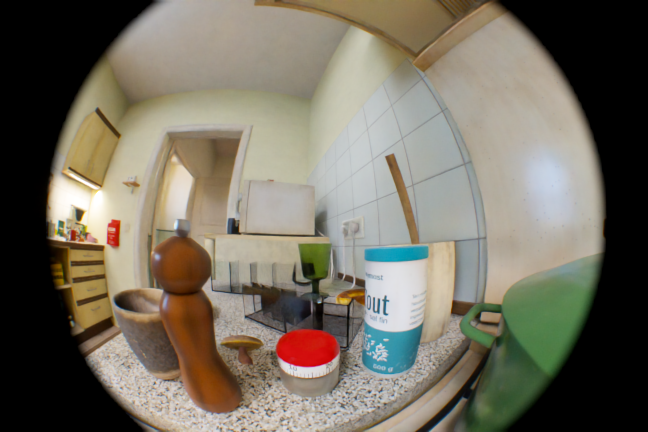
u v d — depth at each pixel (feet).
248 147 4.045
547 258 0.183
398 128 1.306
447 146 0.851
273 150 4.326
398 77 1.173
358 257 1.914
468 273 0.695
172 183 7.591
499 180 0.442
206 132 3.643
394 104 1.311
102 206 1.550
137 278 2.092
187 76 2.592
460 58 0.398
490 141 0.450
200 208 6.437
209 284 1.432
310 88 4.647
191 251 0.248
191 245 0.262
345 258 2.218
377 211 1.631
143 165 2.553
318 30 2.247
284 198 2.427
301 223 2.468
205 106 3.567
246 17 1.351
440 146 0.908
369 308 0.457
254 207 2.231
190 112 3.329
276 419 0.169
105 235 1.583
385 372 0.348
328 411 0.218
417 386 0.273
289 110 4.749
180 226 0.261
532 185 0.270
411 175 1.204
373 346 0.403
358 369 0.420
